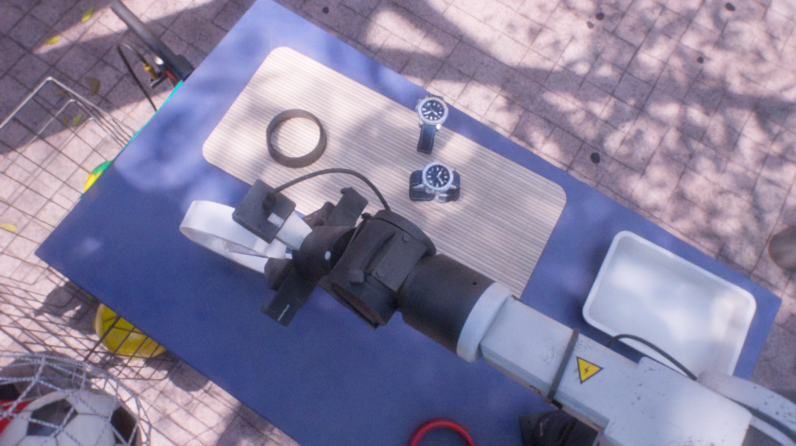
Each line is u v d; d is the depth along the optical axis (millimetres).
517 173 798
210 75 833
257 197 466
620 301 748
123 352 1297
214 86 828
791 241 1516
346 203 527
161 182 780
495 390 711
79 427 712
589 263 765
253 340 720
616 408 306
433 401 705
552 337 333
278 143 800
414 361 719
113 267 742
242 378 705
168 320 724
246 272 746
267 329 724
